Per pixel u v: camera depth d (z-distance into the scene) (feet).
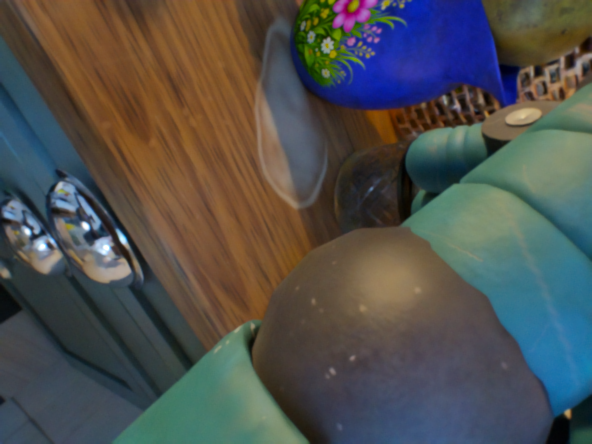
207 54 0.703
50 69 0.525
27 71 0.550
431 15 0.620
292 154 0.851
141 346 1.309
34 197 1.095
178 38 0.661
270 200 0.797
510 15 0.554
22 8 0.498
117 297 1.166
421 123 1.133
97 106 0.559
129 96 0.594
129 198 0.596
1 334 2.714
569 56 0.857
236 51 0.752
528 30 0.560
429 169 0.256
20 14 0.499
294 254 0.840
